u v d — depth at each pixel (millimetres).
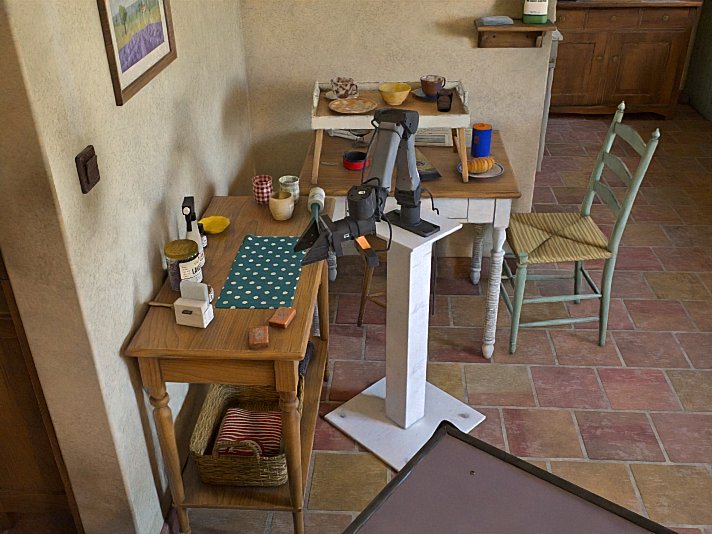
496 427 2522
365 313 3167
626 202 2599
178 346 1686
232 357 1667
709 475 2317
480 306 3205
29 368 1616
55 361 1575
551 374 2777
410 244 2060
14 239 1423
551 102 5398
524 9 2723
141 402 1846
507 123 3043
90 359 1567
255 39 2928
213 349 1674
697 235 3774
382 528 863
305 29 2896
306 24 2886
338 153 2812
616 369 2798
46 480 2043
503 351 2911
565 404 2624
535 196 4237
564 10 5064
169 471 1921
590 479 2307
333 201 2398
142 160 1822
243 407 2319
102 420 1656
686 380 2735
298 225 2238
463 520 872
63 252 1432
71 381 1602
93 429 1672
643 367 2810
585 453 2409
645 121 5403
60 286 1474
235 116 2845
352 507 2219
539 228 2937
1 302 1755
